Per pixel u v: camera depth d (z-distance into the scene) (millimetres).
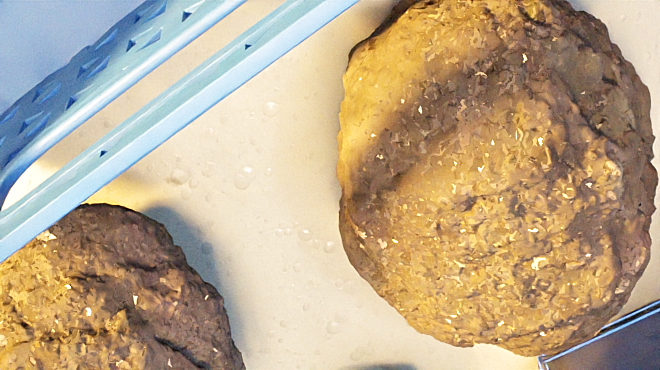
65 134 308
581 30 319
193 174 383
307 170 383
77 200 261
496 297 328
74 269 343
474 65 306
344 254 394
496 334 339
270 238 391
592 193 311
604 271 323
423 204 312
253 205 387
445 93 306
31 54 361
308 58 371
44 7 357
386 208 319
